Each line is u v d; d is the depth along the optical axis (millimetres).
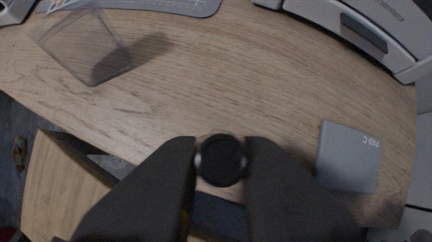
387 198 168
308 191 58
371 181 163
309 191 58
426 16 70
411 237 64
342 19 142
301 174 67
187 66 193
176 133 184
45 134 156
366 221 166
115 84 192
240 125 184
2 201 866
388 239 585
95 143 184
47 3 220
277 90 189
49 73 198
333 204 50
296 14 194
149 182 65
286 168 71
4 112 977
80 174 149
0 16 166
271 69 192
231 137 73
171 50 196
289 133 183
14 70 204
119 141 184
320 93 188
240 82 190
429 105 503
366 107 185
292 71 191
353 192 164
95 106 189
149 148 183
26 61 205
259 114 186
